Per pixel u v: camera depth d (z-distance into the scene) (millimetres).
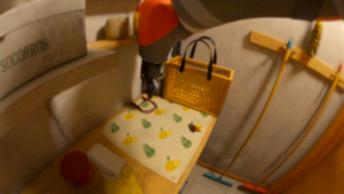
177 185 324
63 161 268
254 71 619
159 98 661
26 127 201
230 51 636
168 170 361
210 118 572
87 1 259
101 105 478
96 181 290
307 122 549
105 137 428
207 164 1178
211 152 1068
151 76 451
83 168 274
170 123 527
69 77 94
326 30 293
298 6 89
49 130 284
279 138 698
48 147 283
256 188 885
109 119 504
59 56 92
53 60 87
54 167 274
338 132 359
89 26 311
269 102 598
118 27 327
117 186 170
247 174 990
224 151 991
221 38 625
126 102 613
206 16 179
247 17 162
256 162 881
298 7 91
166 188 314
